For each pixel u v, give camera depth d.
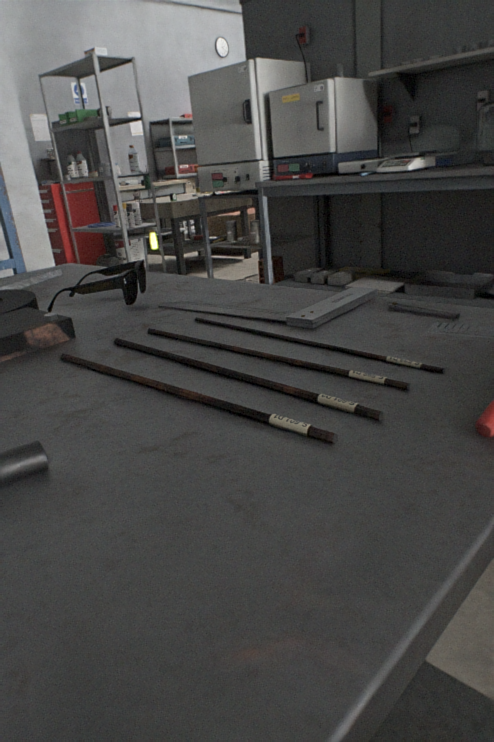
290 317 0.698
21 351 0.689
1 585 0.297
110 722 0.217
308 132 3.146
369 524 0.316
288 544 0.307
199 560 0.301
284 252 4.301
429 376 0.509
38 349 0.706
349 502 0.338
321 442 0.412
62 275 1.237
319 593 0.270
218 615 0.263
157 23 7.470
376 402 0.468
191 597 0.276
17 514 0.359
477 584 1.296
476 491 0.337
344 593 0.269
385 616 0.253
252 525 0.326
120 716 0.219
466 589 0.290
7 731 0.217
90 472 0.401
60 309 0.915
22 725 0.219
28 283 1.152
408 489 0.345
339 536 0.309
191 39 7.926
